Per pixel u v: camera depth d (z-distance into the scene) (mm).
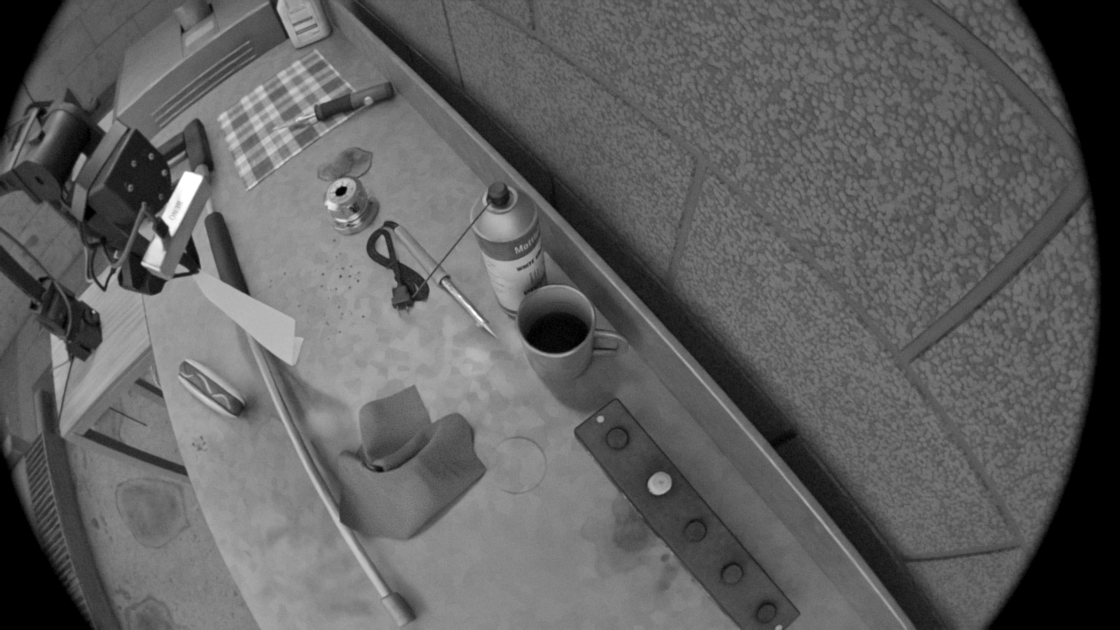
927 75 174
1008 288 185
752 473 495
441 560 510
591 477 544
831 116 252
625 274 679
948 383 262
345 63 927
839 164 268
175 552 1264
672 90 370
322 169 788
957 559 304
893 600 345
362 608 484
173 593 1187
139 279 377
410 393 603
